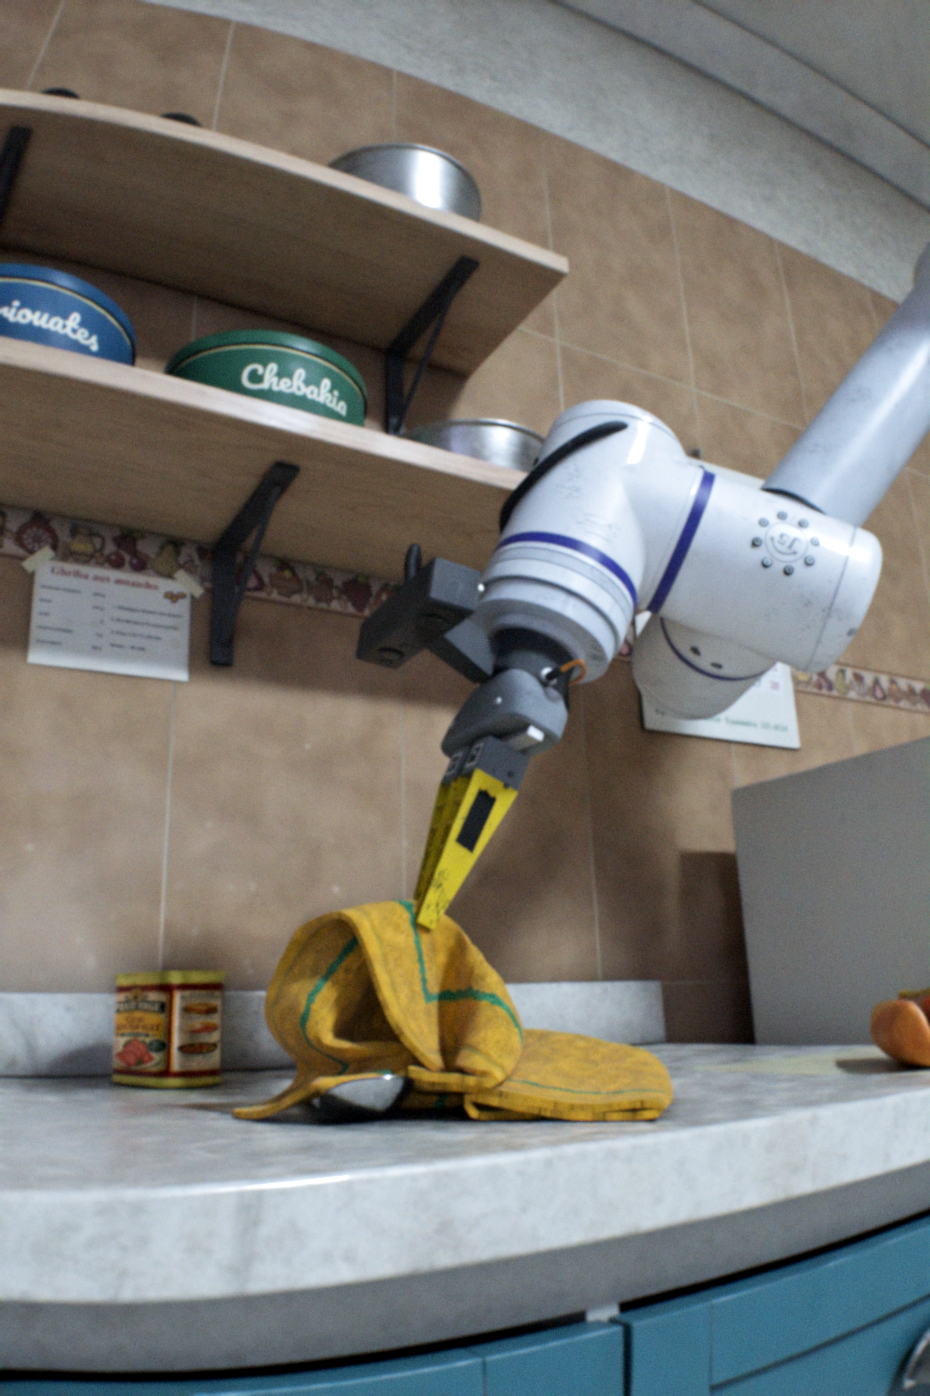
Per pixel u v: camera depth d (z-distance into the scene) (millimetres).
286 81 1264
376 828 1053
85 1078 817
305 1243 333
